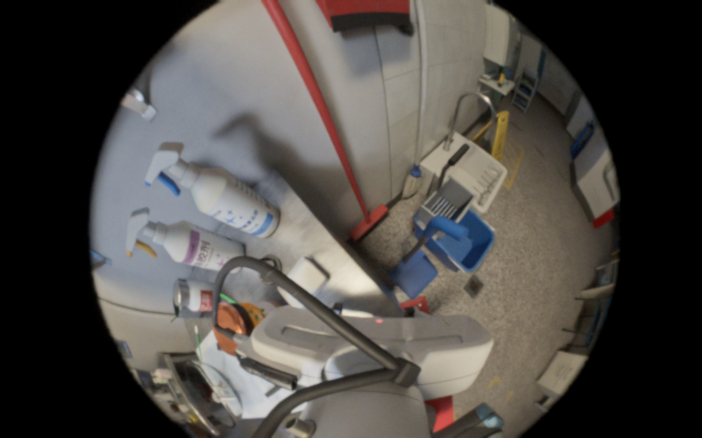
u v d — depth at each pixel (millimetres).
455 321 118
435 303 938
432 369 67
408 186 955
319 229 263
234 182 179
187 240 155
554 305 571
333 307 180
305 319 129
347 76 285
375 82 342
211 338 237
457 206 803
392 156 695
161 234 116
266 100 226
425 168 917
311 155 419
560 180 844
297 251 259
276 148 330
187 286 195
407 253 1085
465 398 576
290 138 336
